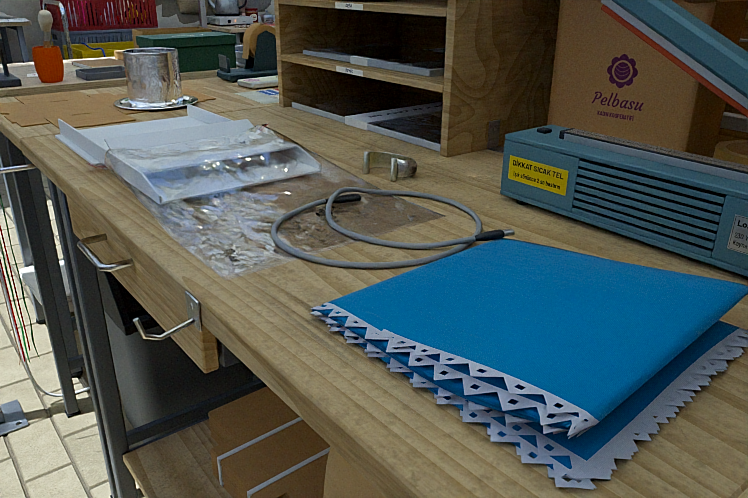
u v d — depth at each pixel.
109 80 1.471
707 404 0.377
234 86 1.402
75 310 1.113
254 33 1.455
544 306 0.427
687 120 0.760
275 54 1.492
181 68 1.581
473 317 0.430
